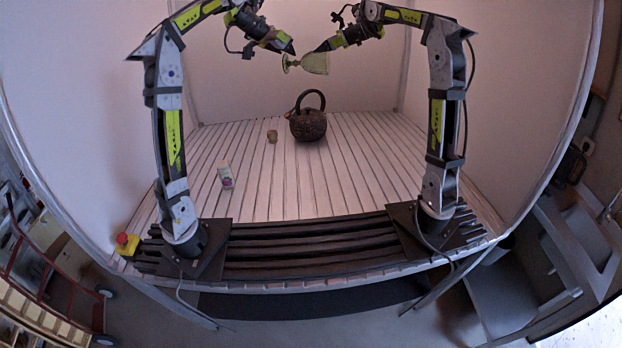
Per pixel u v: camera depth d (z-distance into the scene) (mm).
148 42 211
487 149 558
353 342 879
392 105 1191
